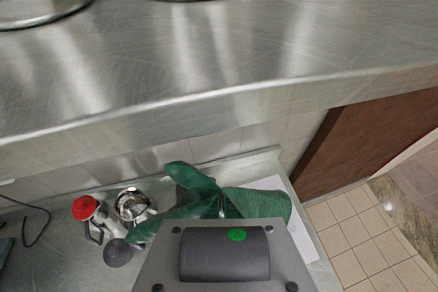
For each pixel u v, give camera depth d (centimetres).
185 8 13.1
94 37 10.6
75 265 49.0
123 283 47.1
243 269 9.2
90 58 9.1
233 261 9.4
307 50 9.4
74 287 45.9
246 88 7.5
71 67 8.6
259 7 13.4
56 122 6.4
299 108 9.4
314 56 9.0
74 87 7.6
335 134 64.1
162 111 7.2
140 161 53.9
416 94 59.1
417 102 64.5
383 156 112.9
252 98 8.0
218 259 9.4
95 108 6.8
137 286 8.7
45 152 6.9
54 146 6.8
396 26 12.3
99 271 48.5
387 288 108.8
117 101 7.0
